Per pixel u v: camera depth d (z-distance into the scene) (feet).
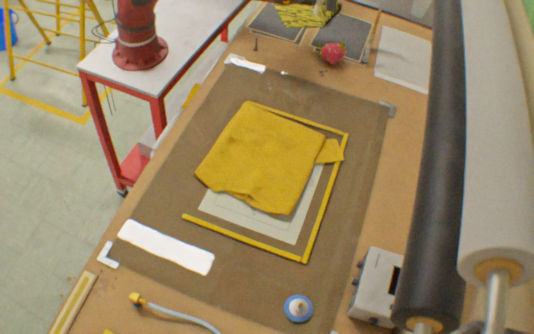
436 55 2.747
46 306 5.517
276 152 3.786
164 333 2.794
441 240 1.752
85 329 2.734
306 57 4.747
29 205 6.540
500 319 1.027
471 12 2.030
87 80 4.614
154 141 6.256
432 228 1.815
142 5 3.838
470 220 1.249
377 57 4.858
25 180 6.838
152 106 4.436
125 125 7.779
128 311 2.866
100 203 6.713
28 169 6.987
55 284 5.756
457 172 1.988
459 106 2.295
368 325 2.928
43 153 7.234
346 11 5.462
